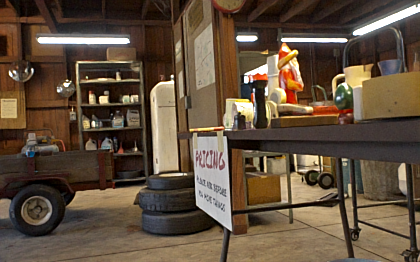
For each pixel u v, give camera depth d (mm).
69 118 5811
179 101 4389
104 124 6027
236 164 2741
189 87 3845
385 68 1257
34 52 5795
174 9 4615
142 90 5712
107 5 5984
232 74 2758
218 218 988
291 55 1298
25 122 5640
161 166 5428
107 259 2333
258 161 6020
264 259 2175
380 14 6410
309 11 6893
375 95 455
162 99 5463
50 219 3005
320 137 505
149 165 6153
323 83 7057
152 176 2976
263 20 6772
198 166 1176
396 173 3547
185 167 4238
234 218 2722
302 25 6889
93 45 5998
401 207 3291
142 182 6057
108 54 5630
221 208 957
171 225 2764
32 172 3089
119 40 5353
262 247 2397
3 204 4663
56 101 5814
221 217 961
